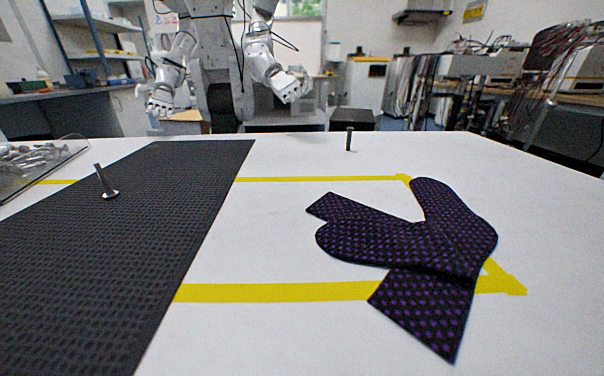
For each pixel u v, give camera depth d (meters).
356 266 0.233
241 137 0.685
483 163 0.475
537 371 0.143
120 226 0.295
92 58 2.074
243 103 0.804
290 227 0.294
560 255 0.234
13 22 1.556
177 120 1.727
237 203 0.349
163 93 0.732
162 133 1.939
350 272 0.226
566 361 0.147
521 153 0.530
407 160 0.496
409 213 0.315
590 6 1.950
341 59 4.282
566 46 0.964
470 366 0.148
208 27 0.687
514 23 2.662
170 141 0.659
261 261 0.242
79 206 0.341
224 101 0.807
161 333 0.173
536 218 0.296
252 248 0.260
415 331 0.167
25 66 1.641
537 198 0.342
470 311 0.183
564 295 0.192
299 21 3.399
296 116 3.435
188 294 0.206
